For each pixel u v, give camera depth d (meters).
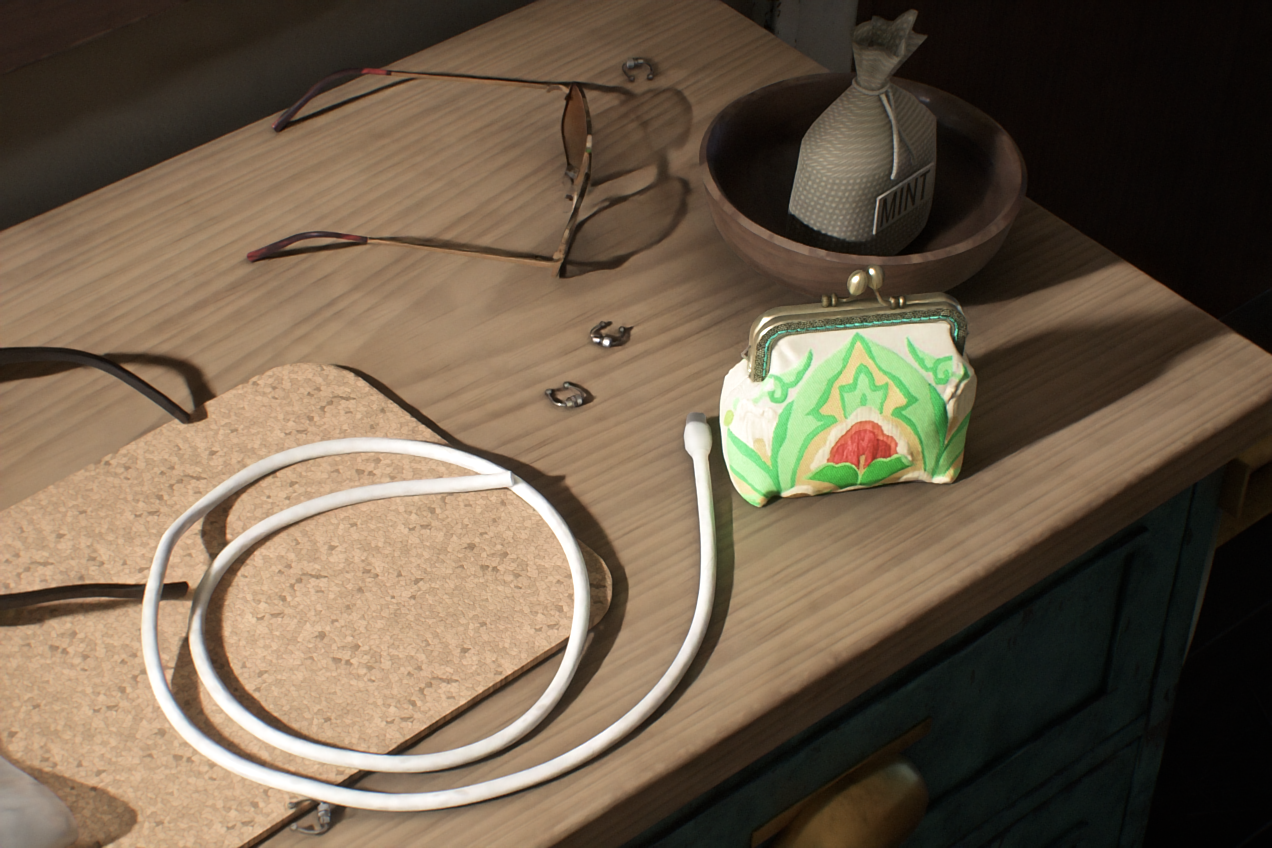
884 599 1.176
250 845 1.064
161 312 1.289
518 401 1.256
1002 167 1.323
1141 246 2.221
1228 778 2.295
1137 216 2.194
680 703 1.128
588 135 1.350
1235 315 2.377
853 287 1.170
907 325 1.189
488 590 1.163
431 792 1.089
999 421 1.260
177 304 1.294
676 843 1.170
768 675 1.141
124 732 1.098
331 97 1.416
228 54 1.391
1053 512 1.219
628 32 1.469
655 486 1.219
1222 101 2.192
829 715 1.209
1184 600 1.380
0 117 1.318
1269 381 1.288
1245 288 2.368
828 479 1.208
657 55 1.455
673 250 1.338
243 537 1.170
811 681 1.144
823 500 1.218
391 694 1.119
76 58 1.330
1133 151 2.143
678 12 1.484
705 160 1.302
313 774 1.087
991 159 1.332
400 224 1.344
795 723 1.151
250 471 1.200
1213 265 2.312
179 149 1.401
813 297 1.287
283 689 1.118
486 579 1.167
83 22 1.304
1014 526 1.211
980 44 1.943
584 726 1.117
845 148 1.274
